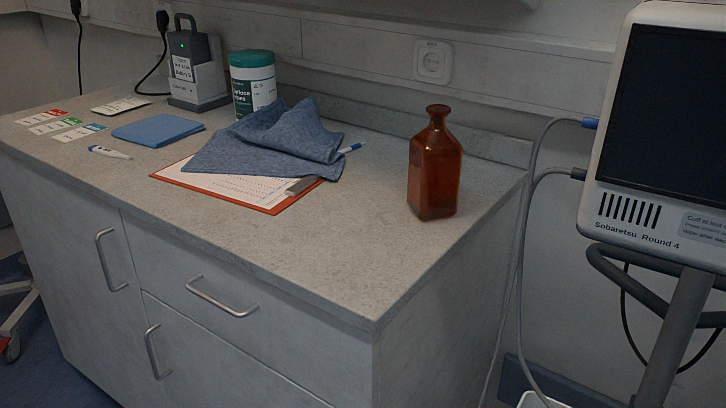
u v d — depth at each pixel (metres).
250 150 1.143
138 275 1.096
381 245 0.839
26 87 2.068
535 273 1.189
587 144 1.005
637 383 1.149
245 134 1.165
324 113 1.344
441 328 0.948
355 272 0.777
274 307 0.838
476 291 1.061
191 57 1.327
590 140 0.999
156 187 1.012
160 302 1.087
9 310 2.054
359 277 0.767
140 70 1.781
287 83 1.403
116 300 1.225
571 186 1.057
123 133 1.212
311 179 1.011
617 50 0.474
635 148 0.490
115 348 1.365
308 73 1.346
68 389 1.718
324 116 1.348
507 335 1.309
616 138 0.495
